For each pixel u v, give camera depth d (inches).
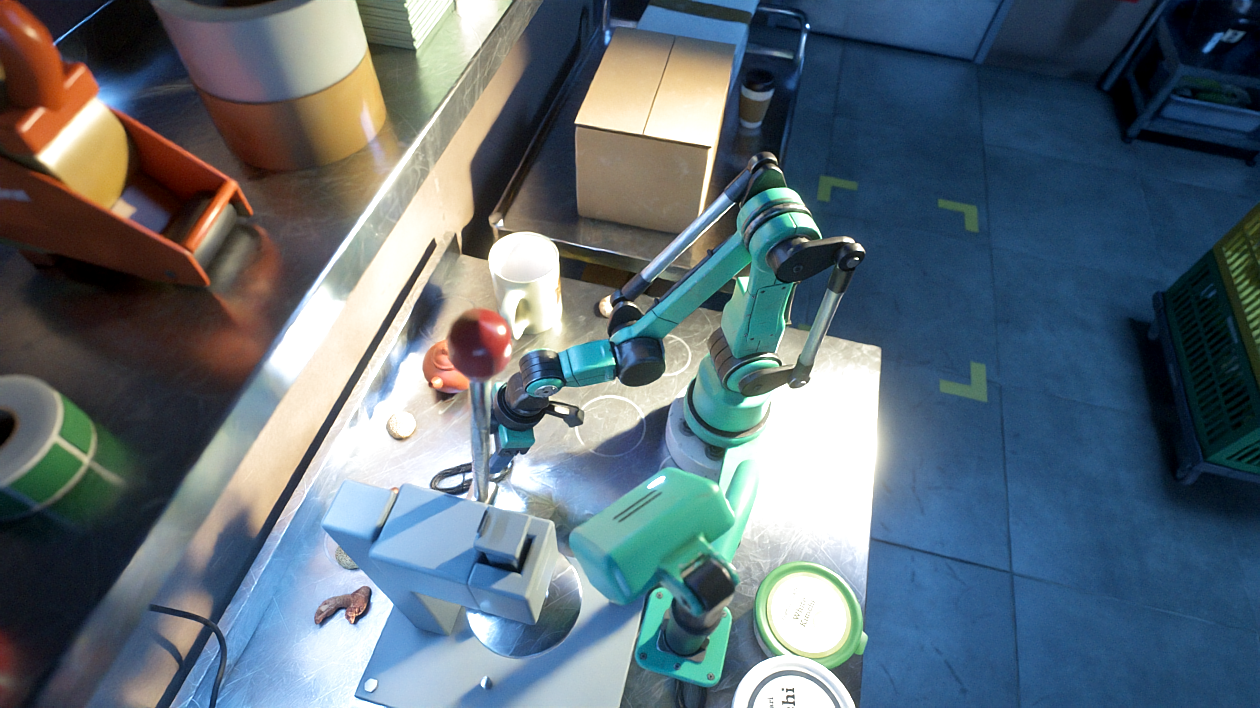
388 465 35.54
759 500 35.39
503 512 18.97
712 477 35.05
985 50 119.62
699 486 16.80
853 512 35.23
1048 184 103.52
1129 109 115.89
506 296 37.15
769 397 31.60
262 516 31.78
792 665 25.73
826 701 25.03
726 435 32.93
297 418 32.80
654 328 27.69
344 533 20.03
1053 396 81.17
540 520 20.65
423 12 19.74
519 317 39.28
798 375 28.83
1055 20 113.21
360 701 29.17
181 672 28.52
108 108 13.36
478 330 13.86
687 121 42.59
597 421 37.63
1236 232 73.49
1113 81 116.07
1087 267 93.76
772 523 34.70
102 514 11.59
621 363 27.48
